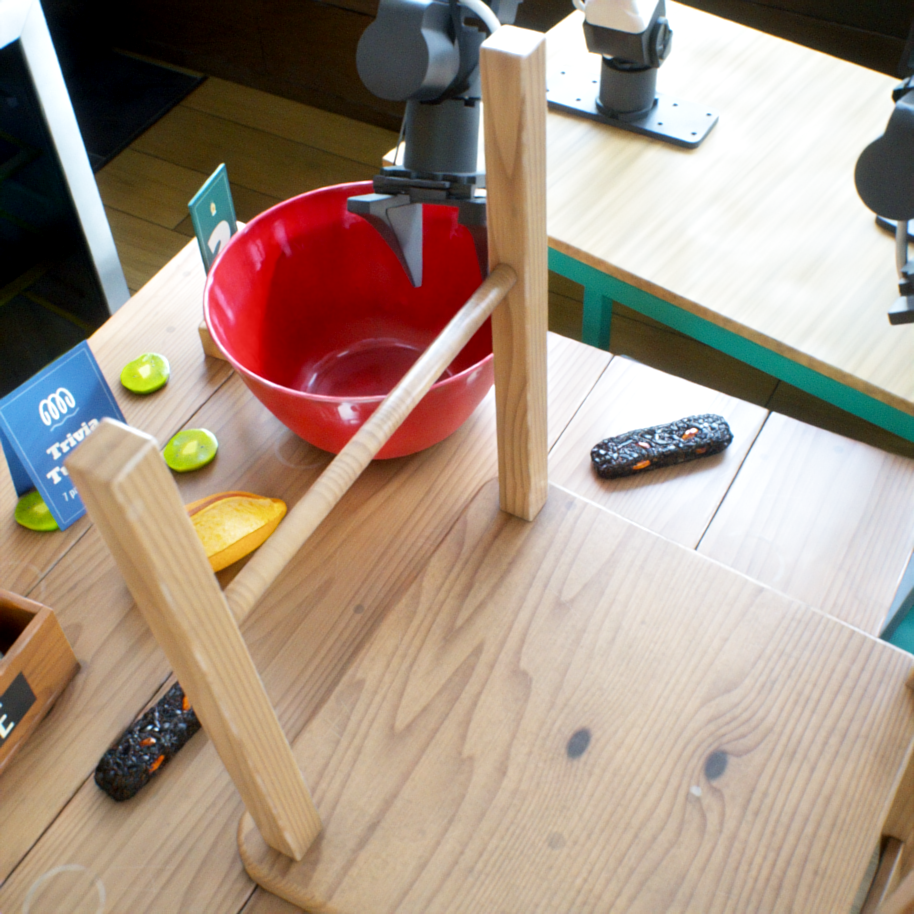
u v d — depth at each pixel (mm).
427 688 976
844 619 1033
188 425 1204
